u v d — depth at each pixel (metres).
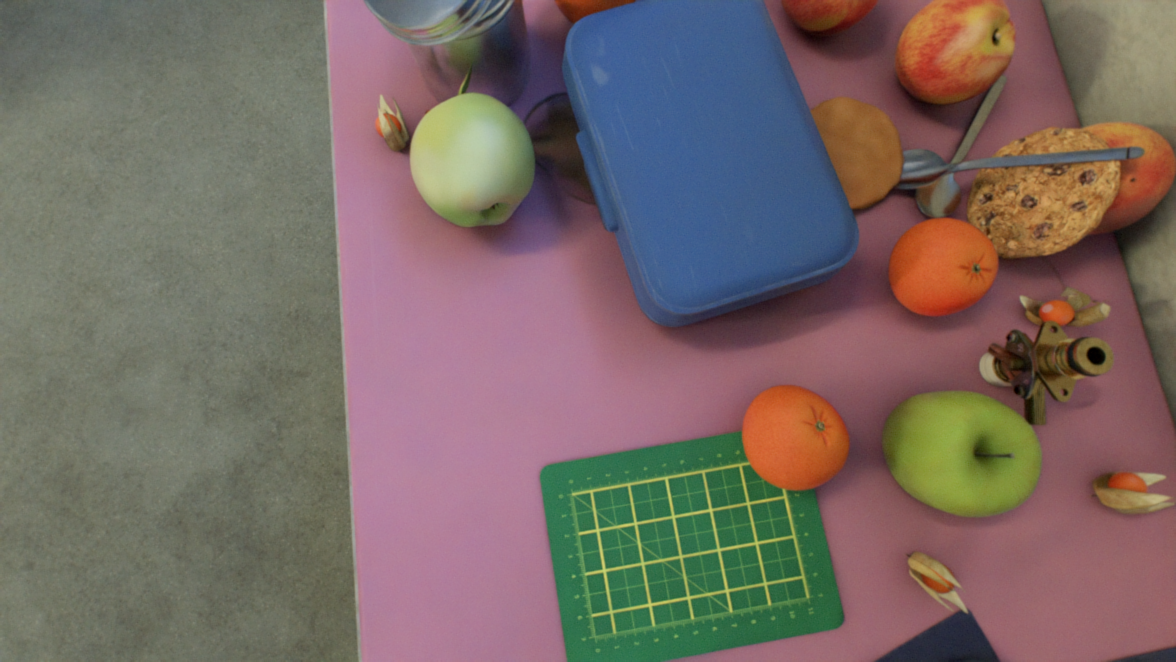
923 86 0.370
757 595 0.344
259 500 1.066
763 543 0.349
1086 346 0.301
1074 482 0.358
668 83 0.326
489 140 0.314
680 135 0.320
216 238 1.159
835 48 0.414
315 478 1.073
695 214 0.312
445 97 0.386
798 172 0.316
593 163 0.338
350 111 0.404
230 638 1.022
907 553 0.350
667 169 0.316
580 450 0.361
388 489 0.357
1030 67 0.411
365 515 0.354
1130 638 0.342
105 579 1.040
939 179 0.374
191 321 1.128
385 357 0.372
